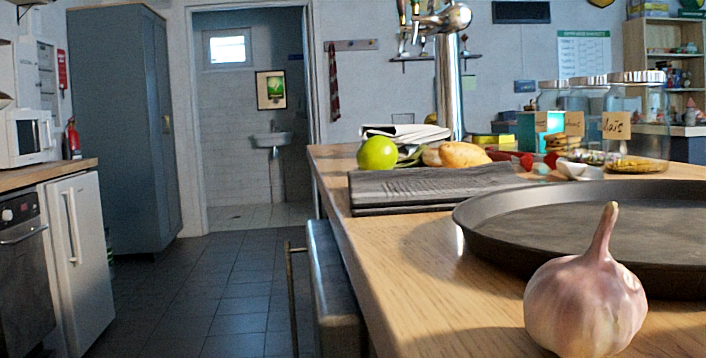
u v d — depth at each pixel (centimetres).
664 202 55.2
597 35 538.7
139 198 428.4
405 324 29.4
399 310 31.6
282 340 270.8
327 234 97.2
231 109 685.1
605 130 83.0
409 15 519.4
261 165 697.7
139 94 418.1
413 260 41.8
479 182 74.3
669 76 516.2
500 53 532.9
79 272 254.2
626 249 38.9
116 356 257.3
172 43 501.9
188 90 508.3
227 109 684.6
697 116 308.5
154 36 449.0
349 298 63.2
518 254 35.2
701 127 278.7
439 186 72.9
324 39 515.1
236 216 622.5
